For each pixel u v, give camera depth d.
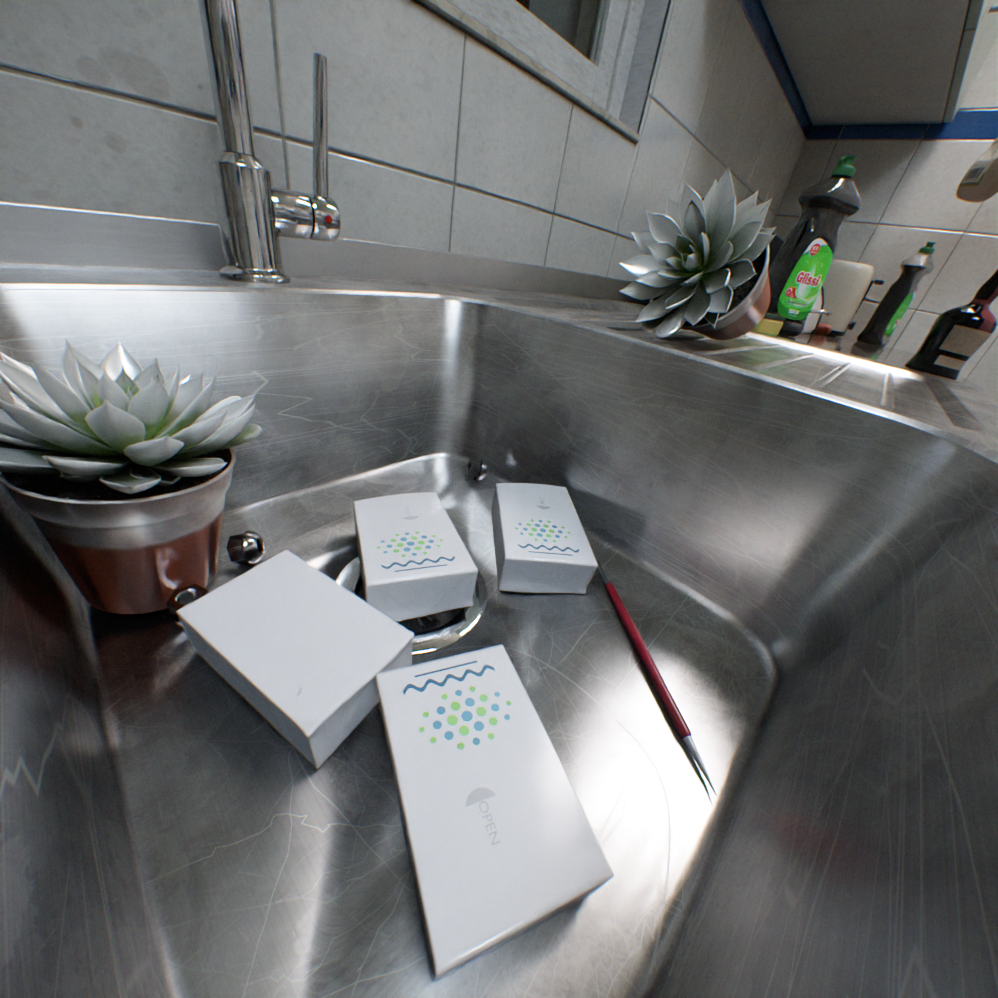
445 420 0.441
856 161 1.070
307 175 0.355
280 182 0.343
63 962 0.087
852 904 0.086
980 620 0.113
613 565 0.334
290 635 0.196
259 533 0.307
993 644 0.102
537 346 0.356
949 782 0.086
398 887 0.146
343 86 0.338
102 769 0.153
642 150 0.653
